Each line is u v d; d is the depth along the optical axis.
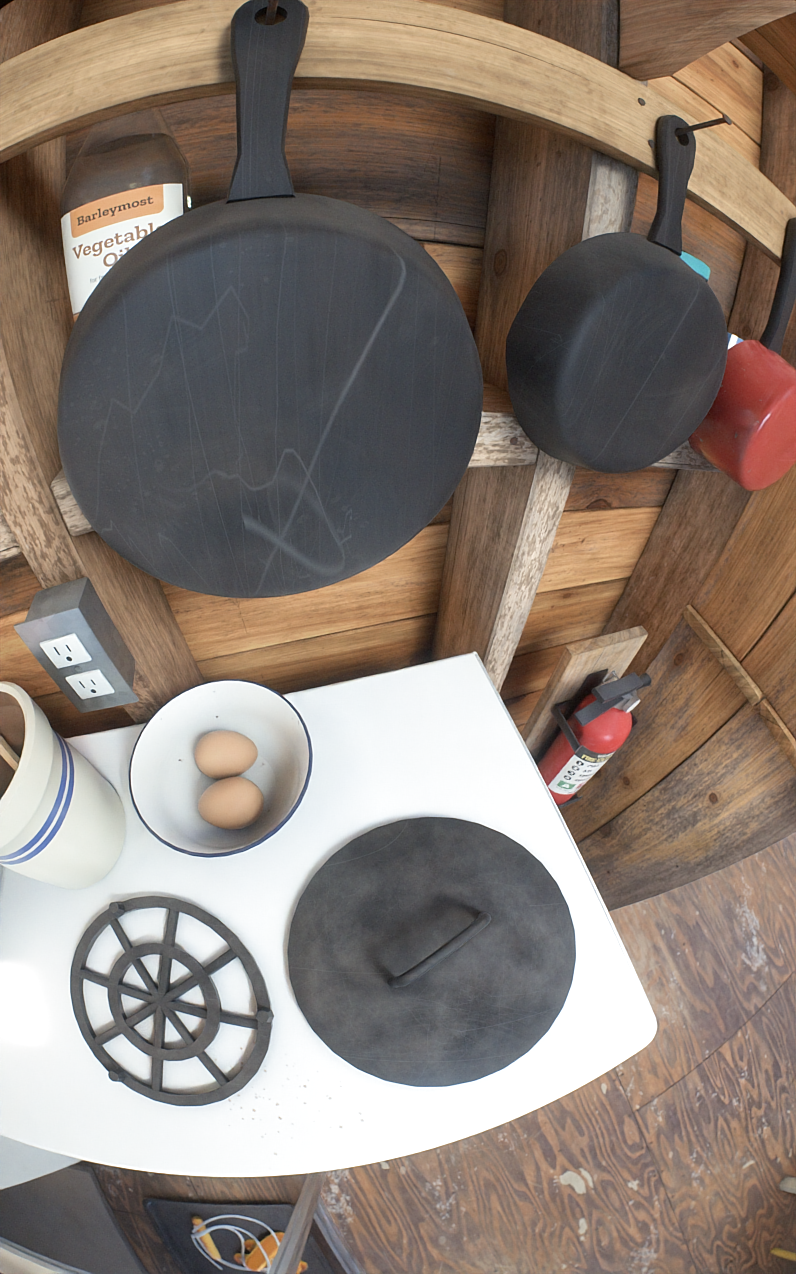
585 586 0.718
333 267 0.127
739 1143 0.338
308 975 0.236
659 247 0.158
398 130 0.174
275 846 0.313
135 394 0.141
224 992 0.227
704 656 0.569
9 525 0.198
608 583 0.732
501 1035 0.206
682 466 0.360
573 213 0.173
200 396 0.155
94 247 0.124
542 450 0.300
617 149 0.112
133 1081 0.152
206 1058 0.183
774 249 0.157
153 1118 0.137
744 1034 0.637
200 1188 0.348
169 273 0.106
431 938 0.250
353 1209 0.377
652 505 0.612
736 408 0.252
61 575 0.243
